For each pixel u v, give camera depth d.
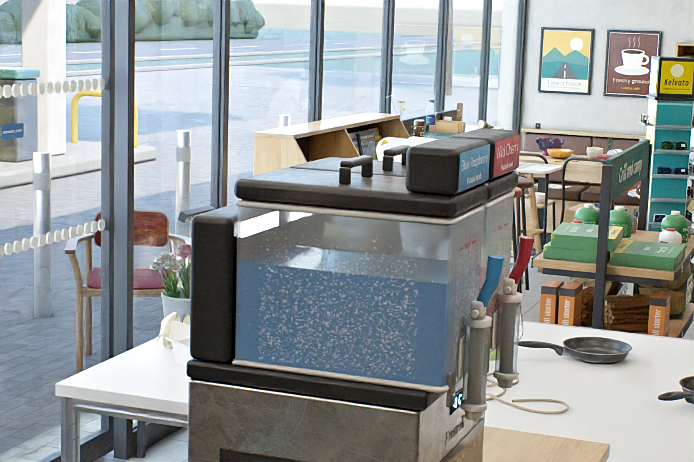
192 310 2.161
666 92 6.249
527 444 2.889
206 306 2.149
